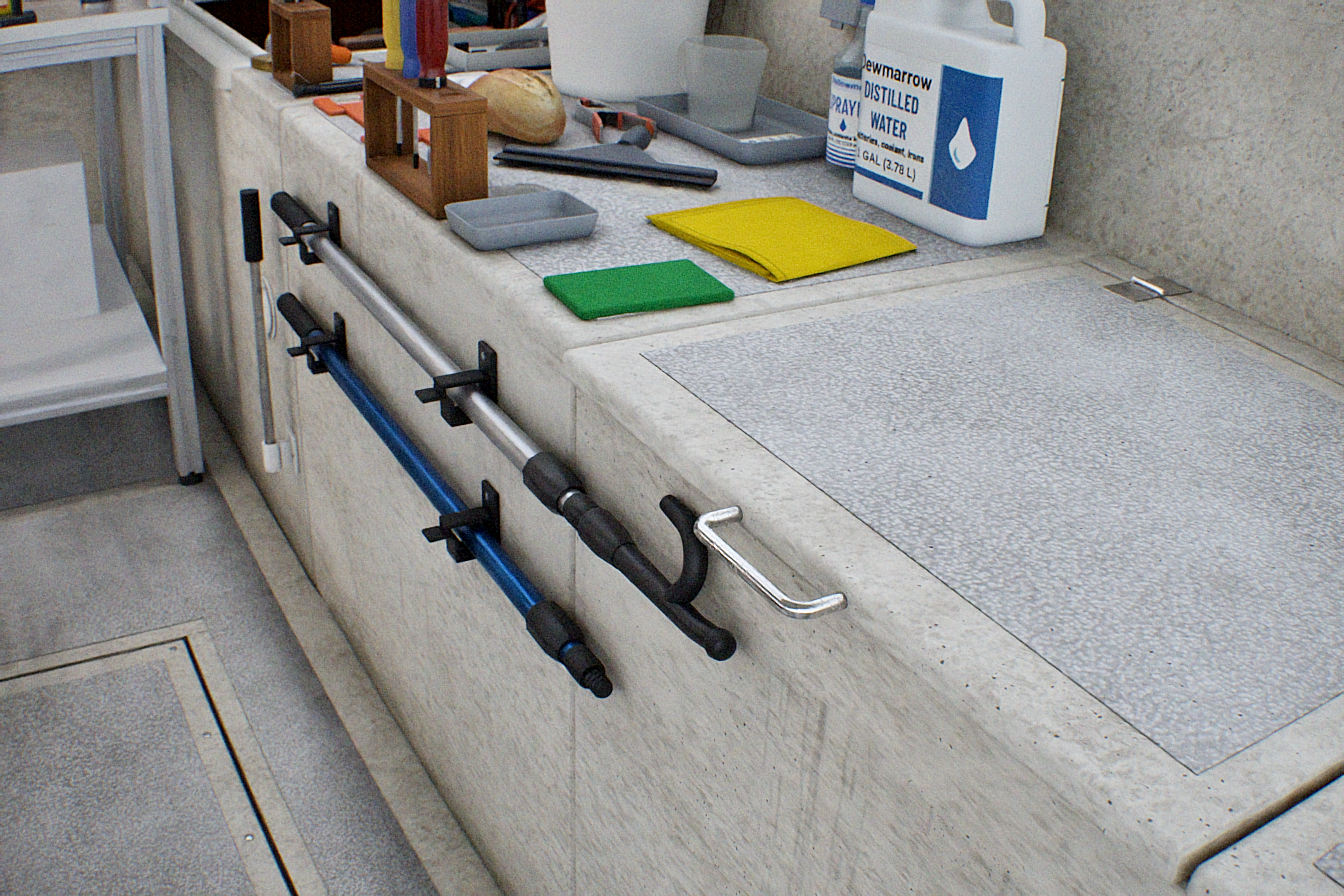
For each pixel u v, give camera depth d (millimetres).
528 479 1072
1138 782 602
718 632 874
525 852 1404
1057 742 628
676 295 1124
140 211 3171
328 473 1842
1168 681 673
